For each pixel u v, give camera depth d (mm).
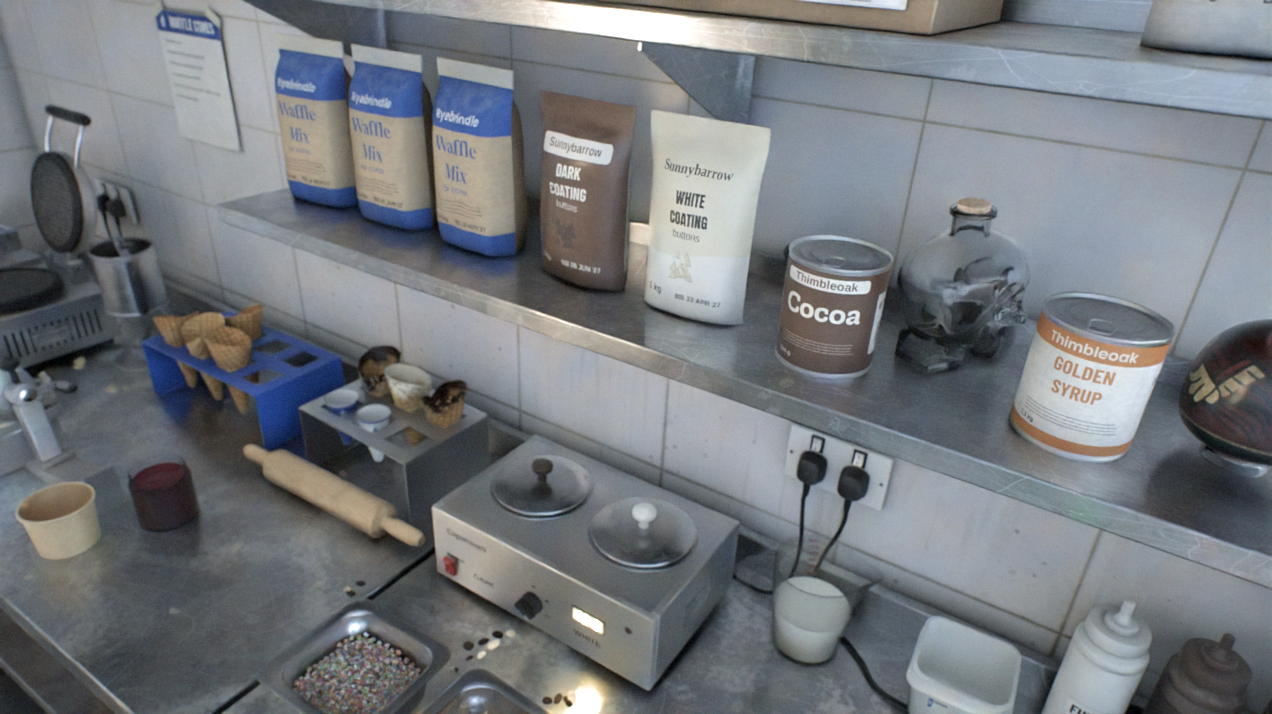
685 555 1057
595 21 741
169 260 1951
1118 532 651
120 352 1748
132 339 1804
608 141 907
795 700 1026
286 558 1210
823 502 1155
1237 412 650
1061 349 677
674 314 931
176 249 1912
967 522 1042
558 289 980
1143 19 737
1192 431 694
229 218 1201
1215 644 852
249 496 1335
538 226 1186
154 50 1658
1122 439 691
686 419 1239
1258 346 645
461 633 1097
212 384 1547
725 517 1133
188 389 1626
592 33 747
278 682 936
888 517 1105
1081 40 641
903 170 923
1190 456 713
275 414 1441
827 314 778
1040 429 709
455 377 1511
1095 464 695
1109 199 822
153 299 1650
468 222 1051
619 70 1078
